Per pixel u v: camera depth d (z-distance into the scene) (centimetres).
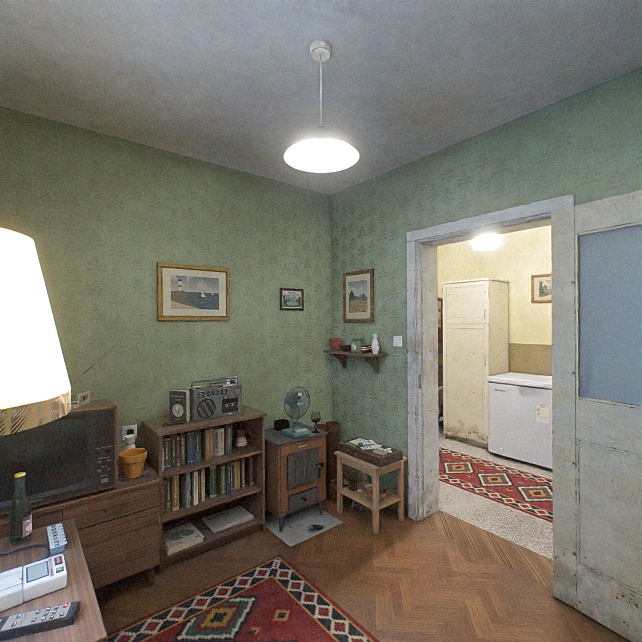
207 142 239.8
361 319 312.9
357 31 148.9
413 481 273.5
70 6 136.1
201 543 233.7
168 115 208.2
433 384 283.2
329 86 183.6
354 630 175.9
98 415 186.9
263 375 300.0
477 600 194.9
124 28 146.5
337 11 139.2
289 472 260.7
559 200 198.5
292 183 312.1
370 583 208.1
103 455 188.2
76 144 221.5
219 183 277.2
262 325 299.6
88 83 179.9
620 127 179.4
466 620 182.0
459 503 298.3
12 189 203.2
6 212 201.6
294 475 263.4
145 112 205.1
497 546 240.4
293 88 185.0
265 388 301.2
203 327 269.3
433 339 283.4
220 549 240.3
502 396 391.9
